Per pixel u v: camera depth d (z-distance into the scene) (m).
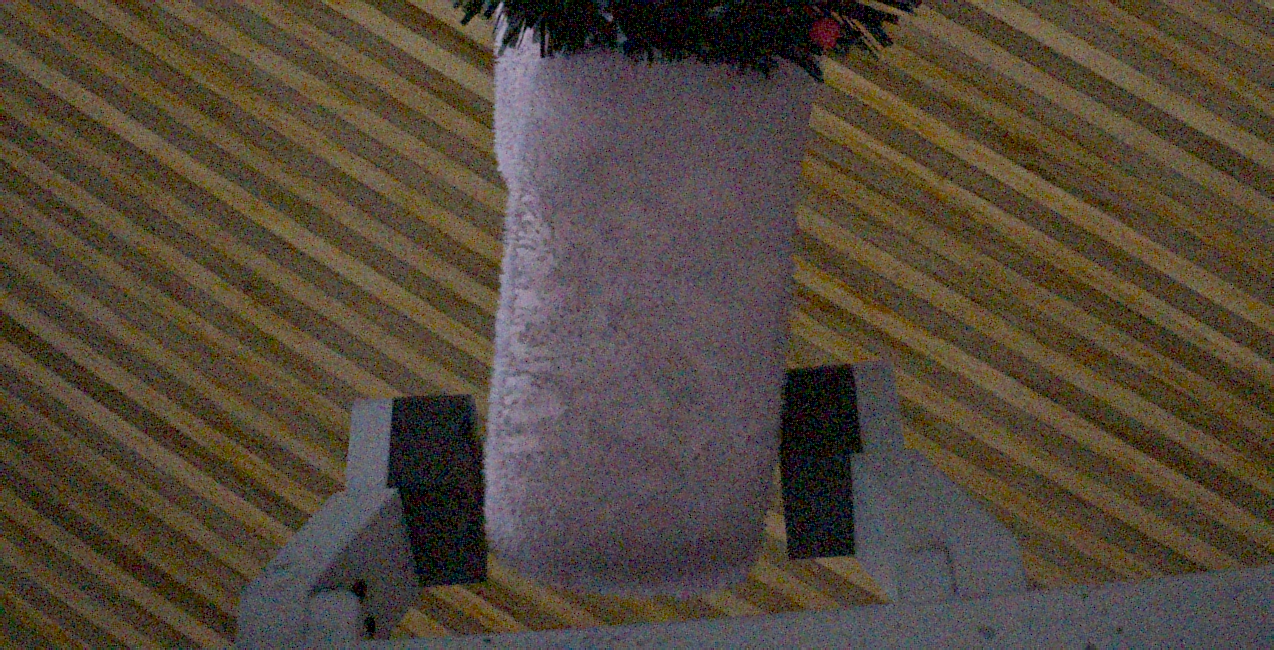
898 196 0.652
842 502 0.292
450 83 0.670
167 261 0.675
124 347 0.673
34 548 0.670
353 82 0.674
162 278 0.674
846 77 0.657
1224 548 0.630
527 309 0.269
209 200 0.675
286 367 0.667
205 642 0.660
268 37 0.679
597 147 0.276
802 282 0.652
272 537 0.661
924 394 0.644
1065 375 0.640
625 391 0.268
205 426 0.668
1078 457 0.637
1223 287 0.638
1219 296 0.638
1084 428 0.638
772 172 0.279
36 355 0.676
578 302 0.268
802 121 0.334
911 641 0.252
